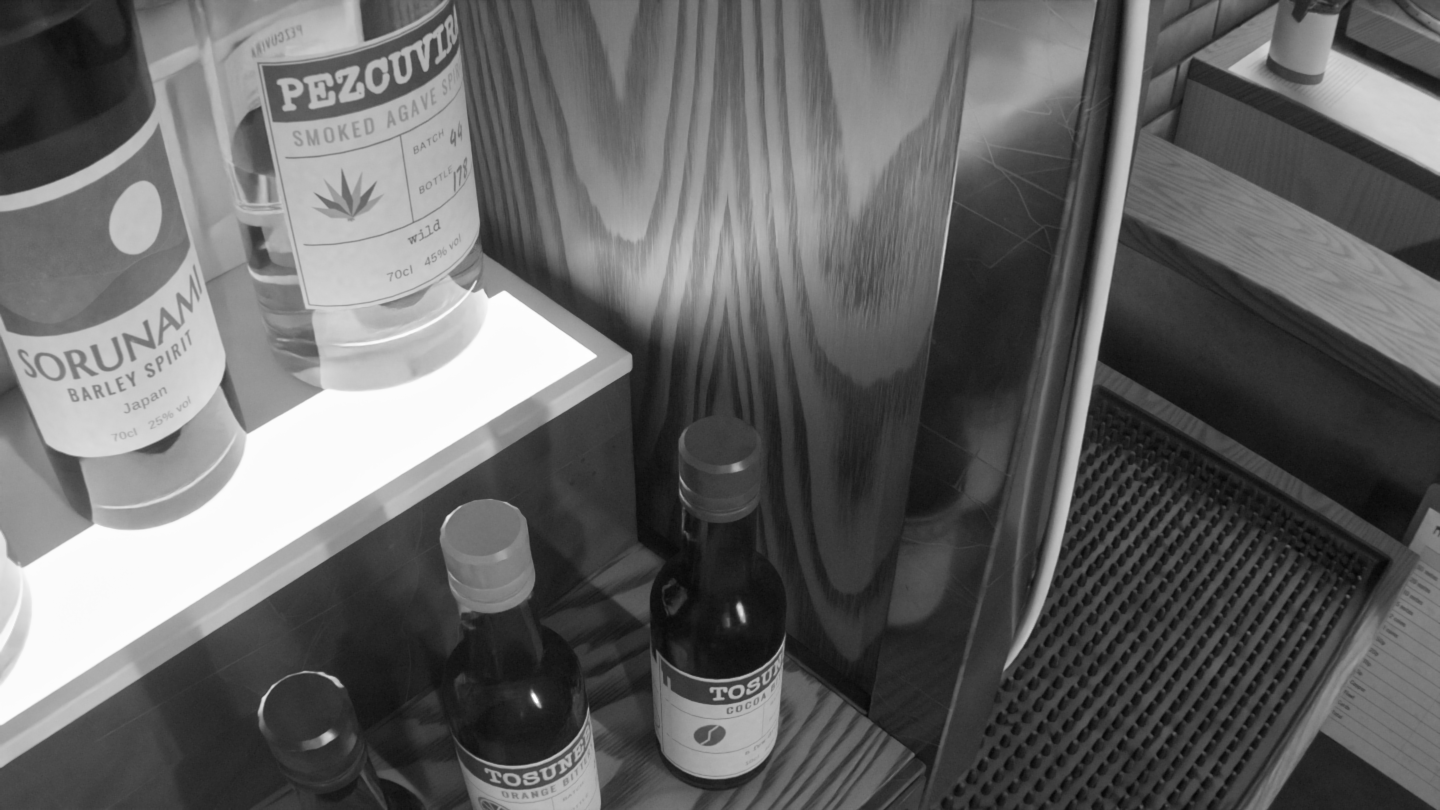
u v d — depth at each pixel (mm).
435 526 425
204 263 487
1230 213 1007
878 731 453
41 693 337
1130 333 1070
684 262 421
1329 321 894
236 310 478
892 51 308
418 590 435
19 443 420
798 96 342
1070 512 919
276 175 377
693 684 390
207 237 482
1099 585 852
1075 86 263
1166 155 1078
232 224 488
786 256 380
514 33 430
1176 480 943
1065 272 297
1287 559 877
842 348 381
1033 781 745
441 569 439
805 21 325
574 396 443
